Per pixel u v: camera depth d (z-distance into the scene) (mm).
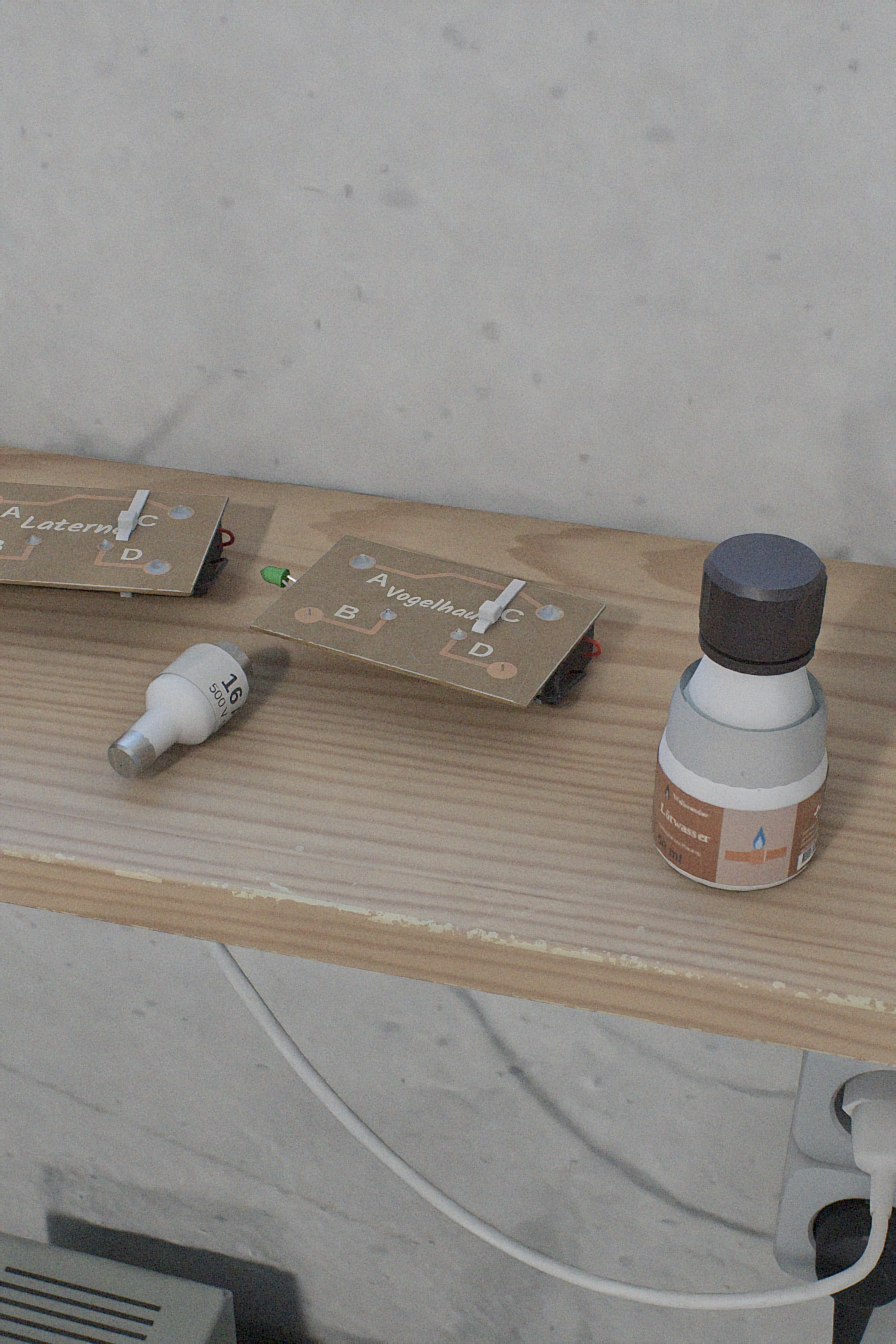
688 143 579
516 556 635
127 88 613
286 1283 918
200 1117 869
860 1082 711
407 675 580
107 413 680
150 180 628
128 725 558
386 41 585
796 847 497
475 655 553
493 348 631
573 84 578
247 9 590
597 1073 795
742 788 484
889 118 561
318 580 584
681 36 563
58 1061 872
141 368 667
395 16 580
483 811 529
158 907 512
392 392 649
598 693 574
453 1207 644
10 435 695
